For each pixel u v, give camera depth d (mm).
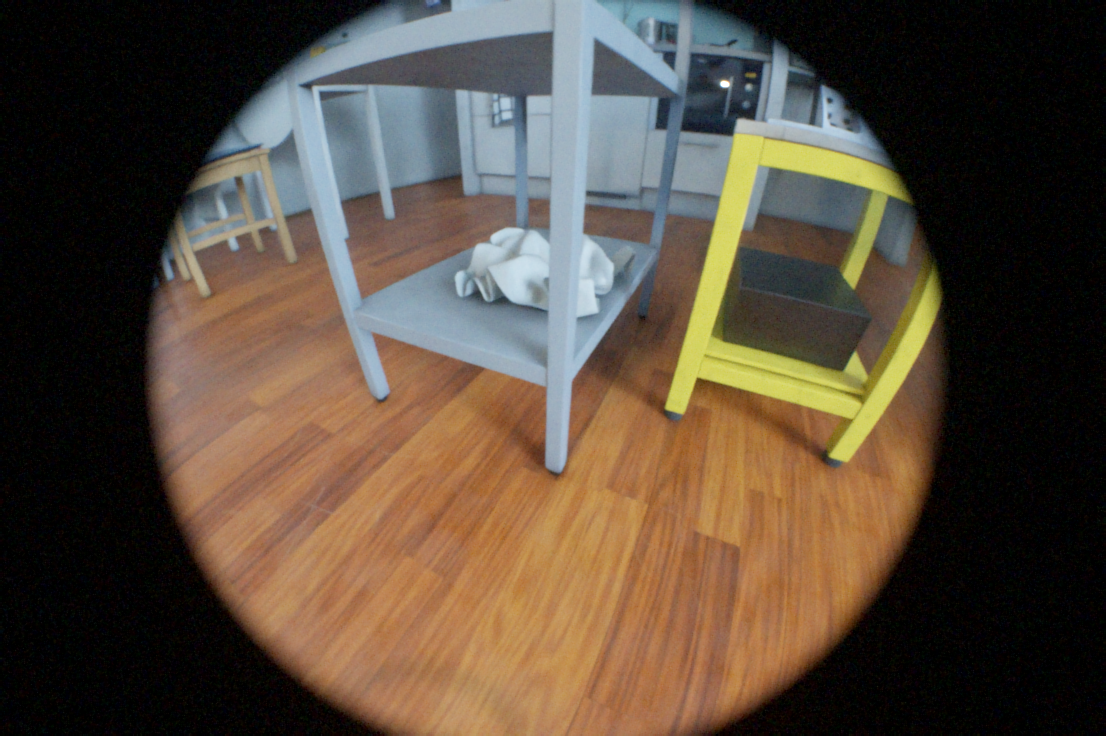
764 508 484
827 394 487
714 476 533
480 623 366
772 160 371
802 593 381
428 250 1428
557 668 331
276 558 407
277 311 980
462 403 665
